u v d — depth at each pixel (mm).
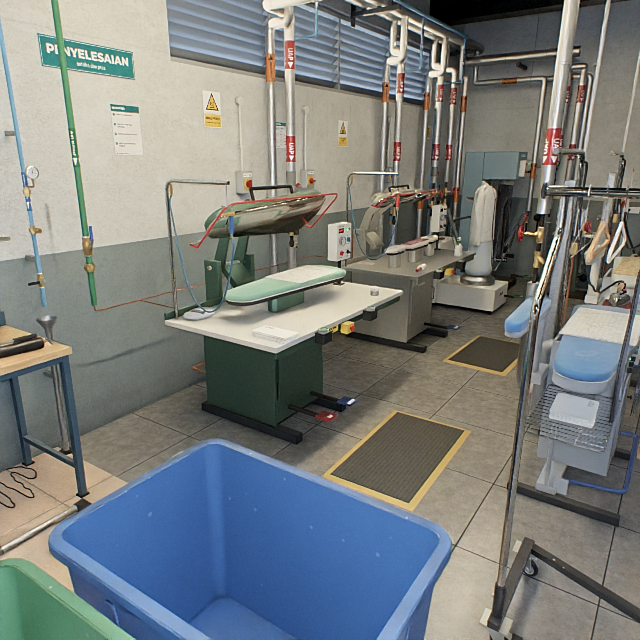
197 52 3809
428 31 6216
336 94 5217
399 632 1125
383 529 1518
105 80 3210
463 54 6630
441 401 3995
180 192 3818
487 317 6097
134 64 3351
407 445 3361
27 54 2830
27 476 3045
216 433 3515
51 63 2934
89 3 3057
